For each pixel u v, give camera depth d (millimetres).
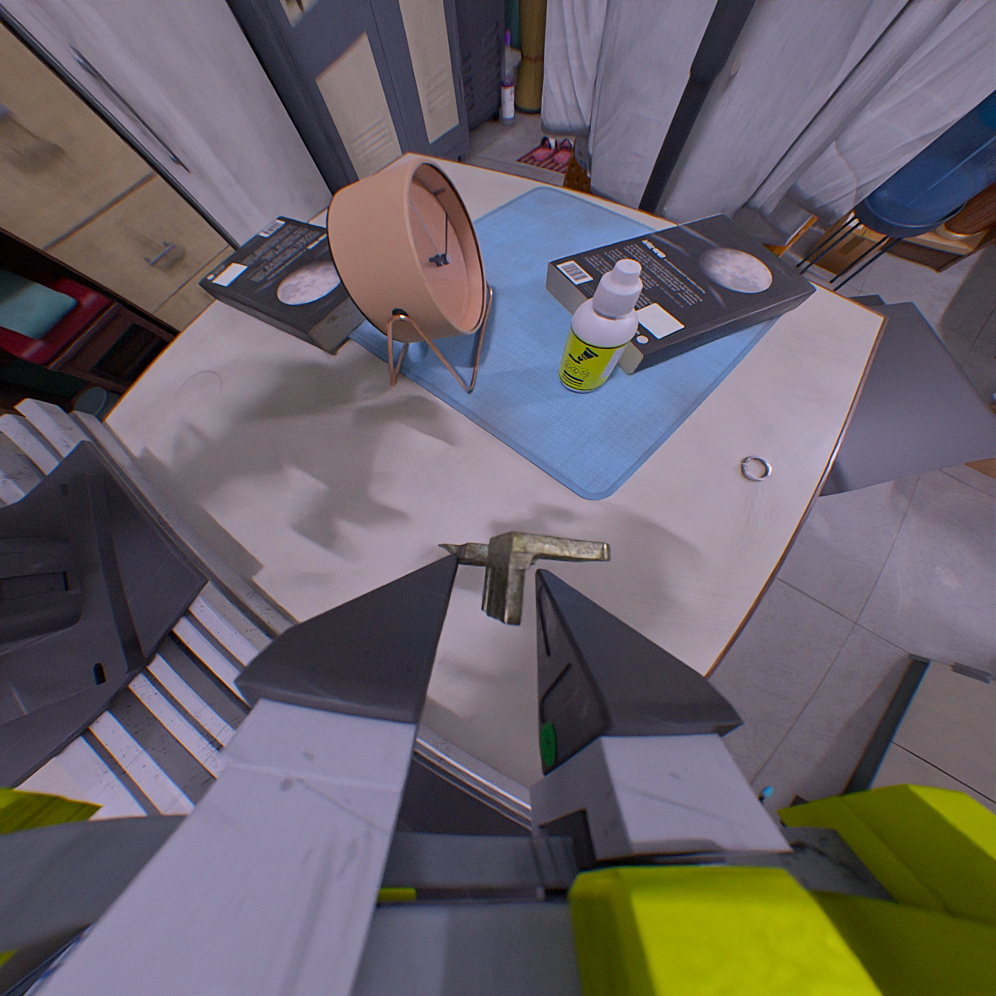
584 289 191
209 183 720
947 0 186
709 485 193
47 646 136
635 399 203
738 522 187
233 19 643
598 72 263
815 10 201
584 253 198
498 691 174
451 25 879
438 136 1056
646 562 186
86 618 138
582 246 233
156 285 773
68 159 579
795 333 213
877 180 227
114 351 994
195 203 737
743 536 186
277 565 195
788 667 802
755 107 230
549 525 193
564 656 56
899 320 584
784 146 232
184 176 681
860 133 216
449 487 200
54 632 133
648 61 237
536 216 243
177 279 806
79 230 619
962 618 794
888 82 203
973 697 638
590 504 194
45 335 654
